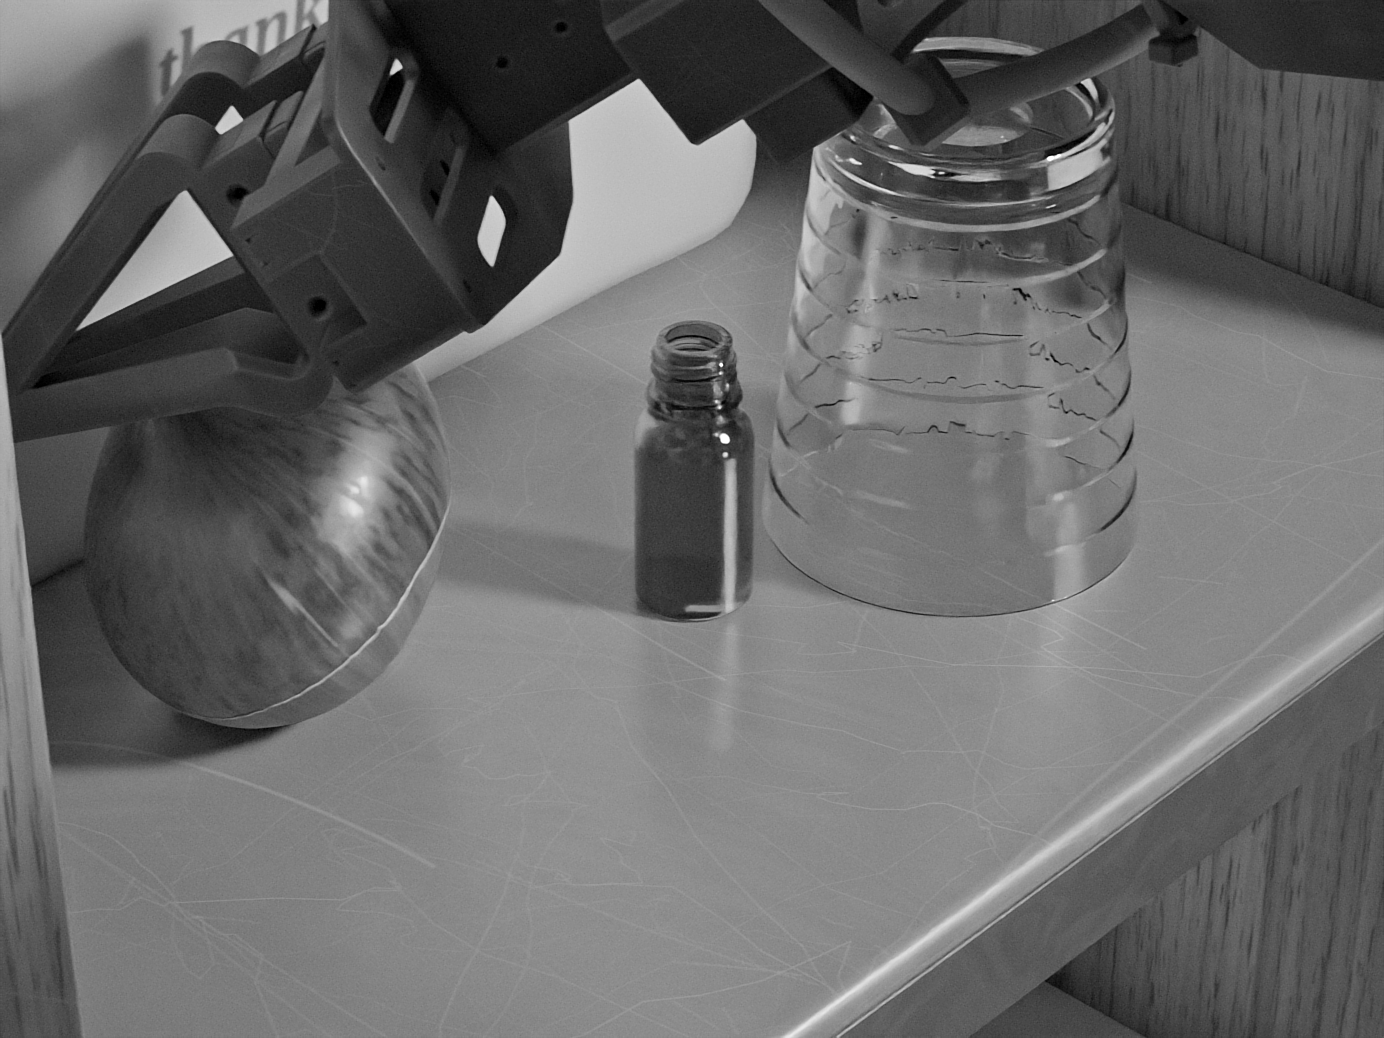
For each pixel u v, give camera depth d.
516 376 0.850
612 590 0.775
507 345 0.862
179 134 0.632
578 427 0.831
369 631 0.704
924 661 0.753
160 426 0.701
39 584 0.777
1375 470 0.815
